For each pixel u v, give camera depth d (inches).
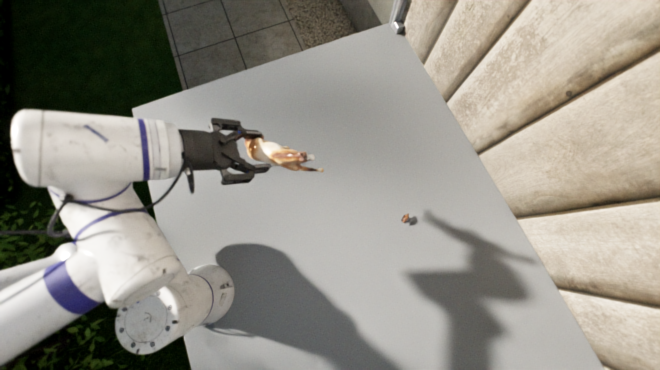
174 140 14.31
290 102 40.06
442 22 34.44
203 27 80.84
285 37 79.98
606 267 25.65
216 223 34.81
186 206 35.41
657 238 20.62
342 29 80.96
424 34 38.91
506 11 25.55
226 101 40.02
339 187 36.34
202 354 30.49
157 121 14.37
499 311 32.05
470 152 37.99
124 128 12.79
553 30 22.22
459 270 33.38
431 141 38.42
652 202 20.08
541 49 23.79
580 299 30.08
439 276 33.16
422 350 30.81
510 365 30.41
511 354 30.73
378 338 31.14
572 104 23.06
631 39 17.72
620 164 21.24
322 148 37.96
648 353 24.63
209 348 30.68
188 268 33.18
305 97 40.33
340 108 39.84
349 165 37.26
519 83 27.25
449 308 32.12
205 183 36.34
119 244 13.40
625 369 27.66
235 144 18.44
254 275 33.02
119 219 14.09
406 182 36.63
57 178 11.43
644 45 17.21
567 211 27.53
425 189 36.36
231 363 30.26
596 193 23.97
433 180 36.74
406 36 43.53
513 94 28.45
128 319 21.49
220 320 31.53
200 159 15.78
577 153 24.27
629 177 20.96
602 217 24.24
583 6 19.58
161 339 21.10
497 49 28.18
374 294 32.51
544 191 29.37
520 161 31.01
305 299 32.29
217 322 31.47
